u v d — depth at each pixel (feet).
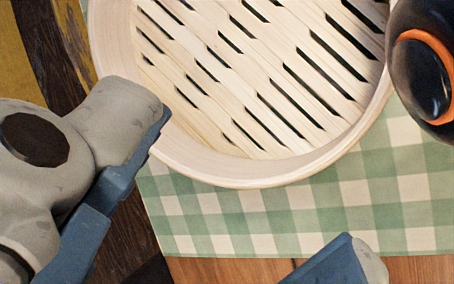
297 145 1.054
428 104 0.464
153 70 1.194
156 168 1.396
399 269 1.092
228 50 1.057
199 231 1.398
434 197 0.977
